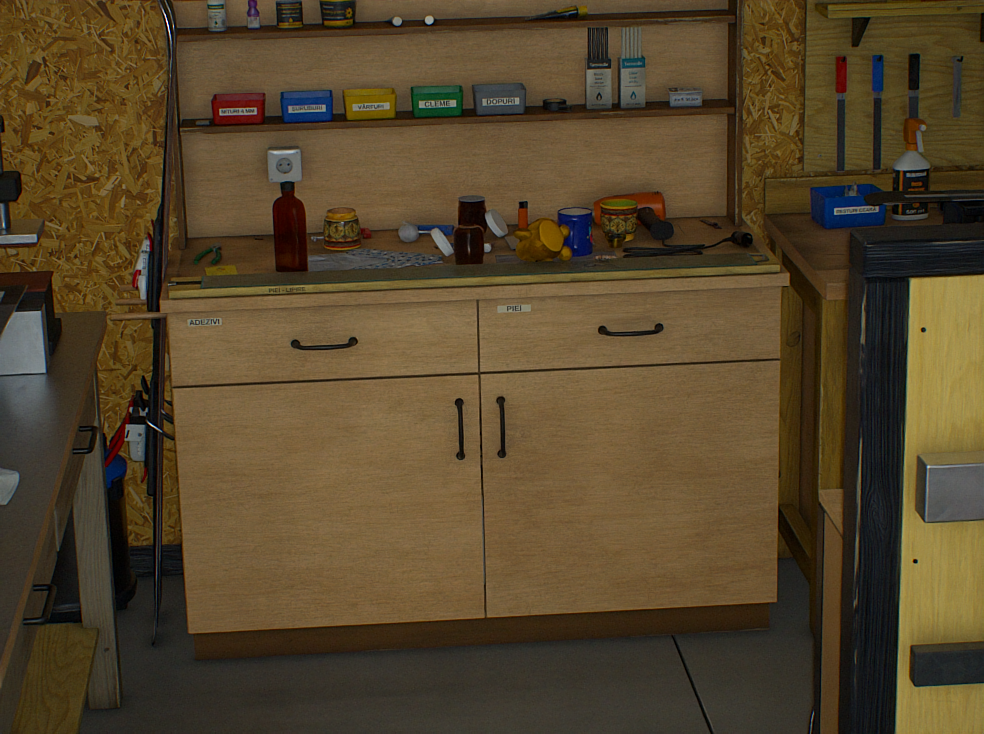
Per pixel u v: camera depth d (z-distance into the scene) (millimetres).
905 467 2949
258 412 5087
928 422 2934
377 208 5547
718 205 5613
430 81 5466
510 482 5183
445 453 5150
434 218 5565
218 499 5139
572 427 5157
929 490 2885
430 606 5257
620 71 5420
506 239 5405
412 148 5510
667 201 5600
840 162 5568
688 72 5510
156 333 5161
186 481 5121
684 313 5099
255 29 5330
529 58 5469
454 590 5250
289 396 5082
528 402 5131
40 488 3816
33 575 3519
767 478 5231
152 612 5584
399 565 5221
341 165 5508
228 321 5020
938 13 5390
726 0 5466
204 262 5291
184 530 5154
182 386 5069
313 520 5172
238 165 5488
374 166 5516
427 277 5026
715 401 5166
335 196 5530
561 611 5287
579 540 5239
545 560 5246
